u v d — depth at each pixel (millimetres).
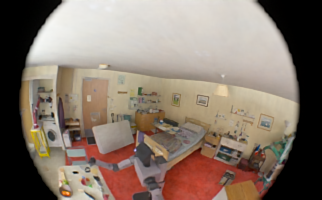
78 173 835
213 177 1841
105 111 3313
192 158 2748
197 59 1072
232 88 2605
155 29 548
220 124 2918
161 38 682
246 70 876
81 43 668
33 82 966
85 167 1016
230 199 587
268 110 1659
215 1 194
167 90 4635
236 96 2516
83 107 2743
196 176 1964
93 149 2408
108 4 258
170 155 1995
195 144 2711
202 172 2092
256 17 142
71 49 754
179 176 1994
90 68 2555
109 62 1745
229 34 393
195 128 3141
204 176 1931
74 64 1689
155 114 4343
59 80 1814
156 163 961
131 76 3778
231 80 1824
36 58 507
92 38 617
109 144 2417
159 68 2129
